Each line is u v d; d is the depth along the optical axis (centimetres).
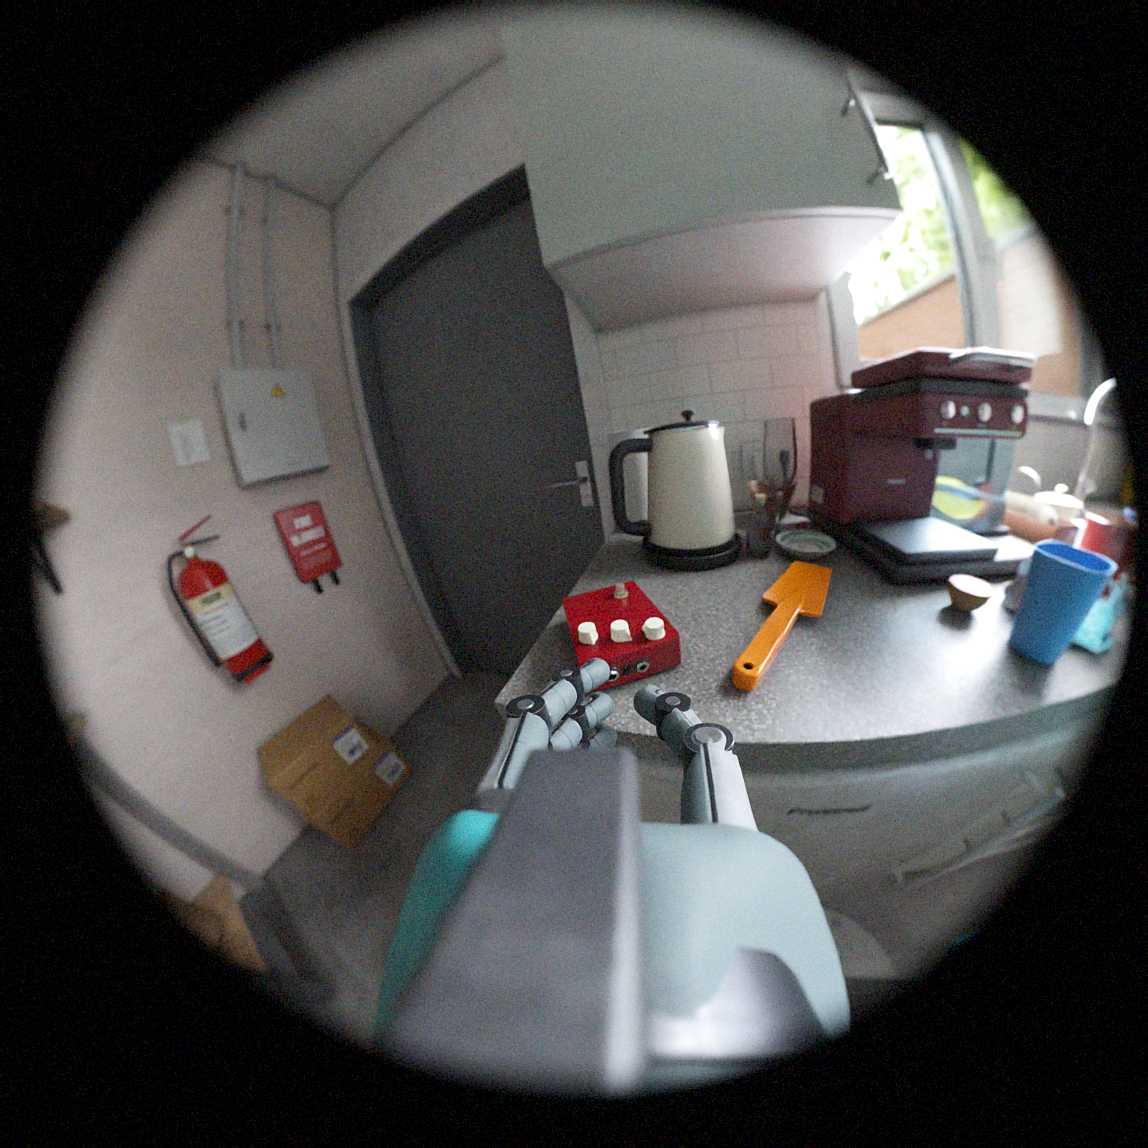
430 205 54.1
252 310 49.6
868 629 19.6
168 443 35.4
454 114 36.3
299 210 48.8
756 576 34.0
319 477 85.5
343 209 60.0
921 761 11.1
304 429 72.2
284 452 66.4
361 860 50.6
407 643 122.7
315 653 79.9
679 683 20.9
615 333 57.9
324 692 80.1
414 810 71.4
